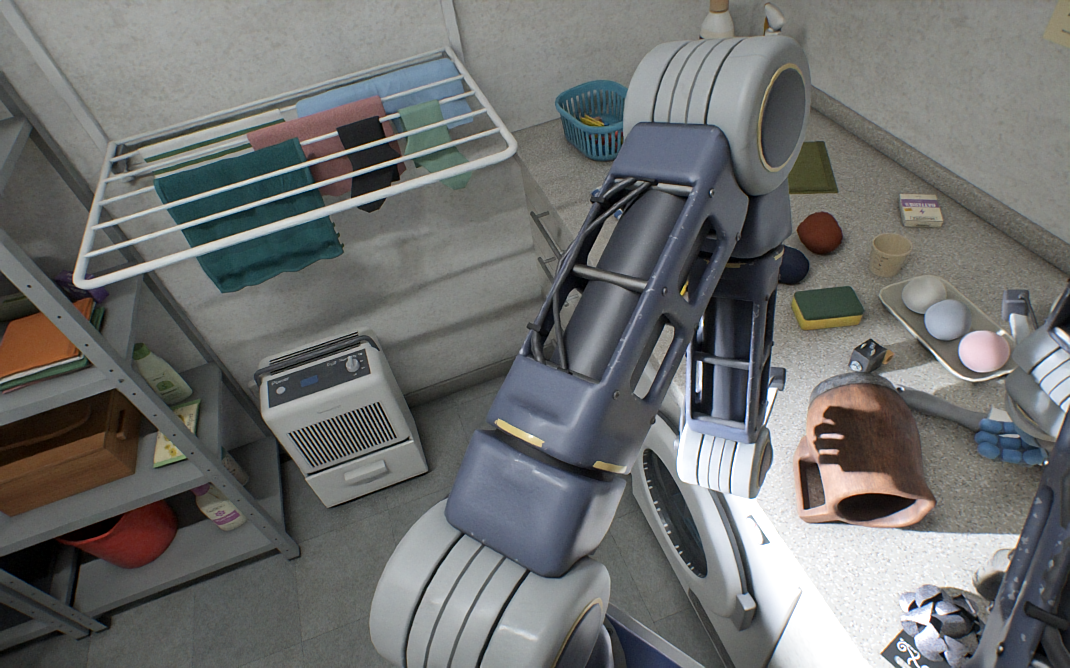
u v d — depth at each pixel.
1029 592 0.229
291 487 2.068
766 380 0.566
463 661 0.344
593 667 0.431
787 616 1.028
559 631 0.337
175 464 1.564
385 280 1.829
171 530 1.846
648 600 1.667
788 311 1.091
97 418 1.533
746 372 0.539
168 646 1.766
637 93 0.421
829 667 0.882
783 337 1.054
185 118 1.367
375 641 0.381
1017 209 1.122
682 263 0.379
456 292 1.947
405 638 0.365
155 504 1.780
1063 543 0.222
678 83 0.402
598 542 0.396
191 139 1.282
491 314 2.058
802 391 0.977
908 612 0.736
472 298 1.985
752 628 1.214
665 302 0.376
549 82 1.583
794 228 1.233
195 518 1.897
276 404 1.621
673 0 1.544
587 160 1.499
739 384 0.543
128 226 1.484
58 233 1.443
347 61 1.396
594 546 0.392
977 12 1.071
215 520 1.800
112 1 1.190
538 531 0.353
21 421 1.509
